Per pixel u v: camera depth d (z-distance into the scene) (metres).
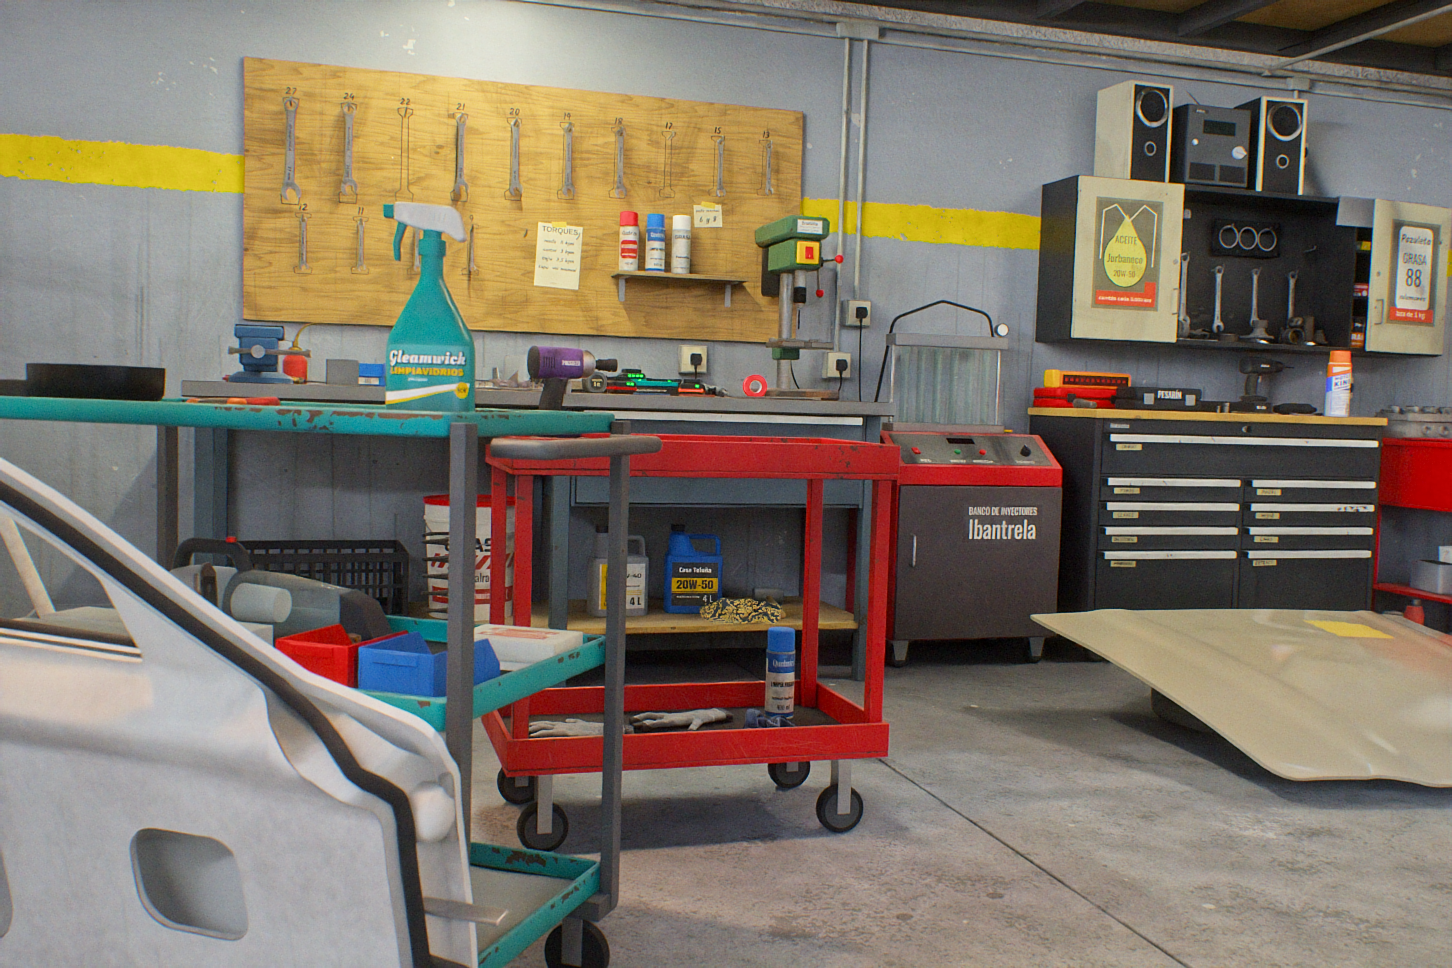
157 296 4.166
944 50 4.872
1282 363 5.237
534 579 4.498
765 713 2.989
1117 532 4.629
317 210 4.264
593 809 2.876
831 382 4.840
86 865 1.408
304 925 1.327
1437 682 3.589
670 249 4.608
